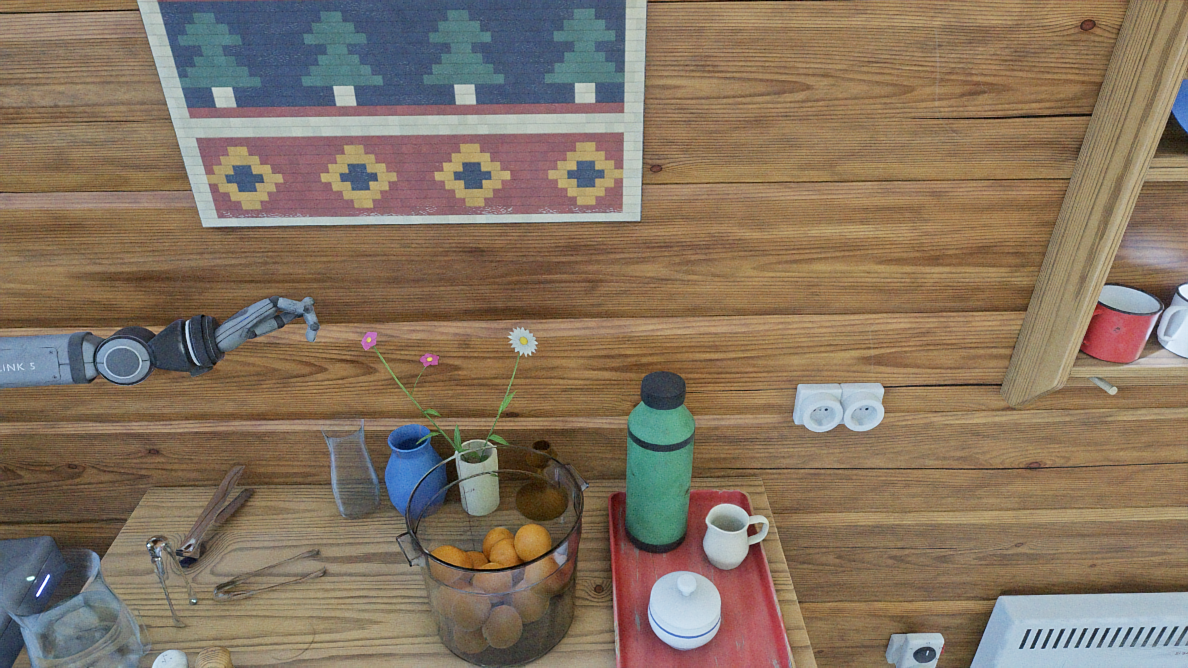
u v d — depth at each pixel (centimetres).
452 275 111.2
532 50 94.1
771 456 130.0
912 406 125.3
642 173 102.7
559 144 100.2
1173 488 135.3
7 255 108.4
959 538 141.0
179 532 121.4
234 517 124.0
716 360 119.5
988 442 129.1
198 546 116.7
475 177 102.4
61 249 108.1
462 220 105.5
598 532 120.7
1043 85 98.5
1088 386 123.4
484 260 110.0
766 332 117.0
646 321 116.4
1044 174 105.5
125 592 111.7
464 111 97.8
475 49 93.9
